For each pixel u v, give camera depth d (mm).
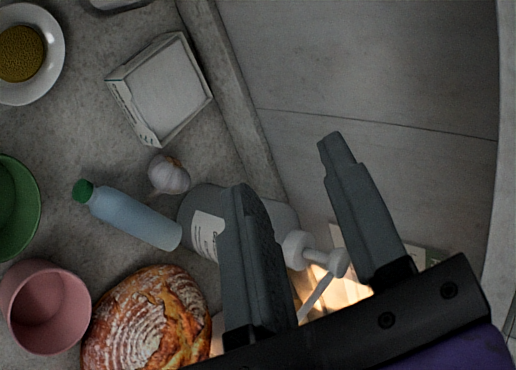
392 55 417
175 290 531
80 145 464
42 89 390
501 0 143
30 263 409
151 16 502
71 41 423
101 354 468
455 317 89
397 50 409
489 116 390
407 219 580
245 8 489
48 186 439
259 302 137
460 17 338
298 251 520
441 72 394
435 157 475
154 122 502
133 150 528
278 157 662
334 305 912
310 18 446
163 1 510
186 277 567
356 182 144
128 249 549
